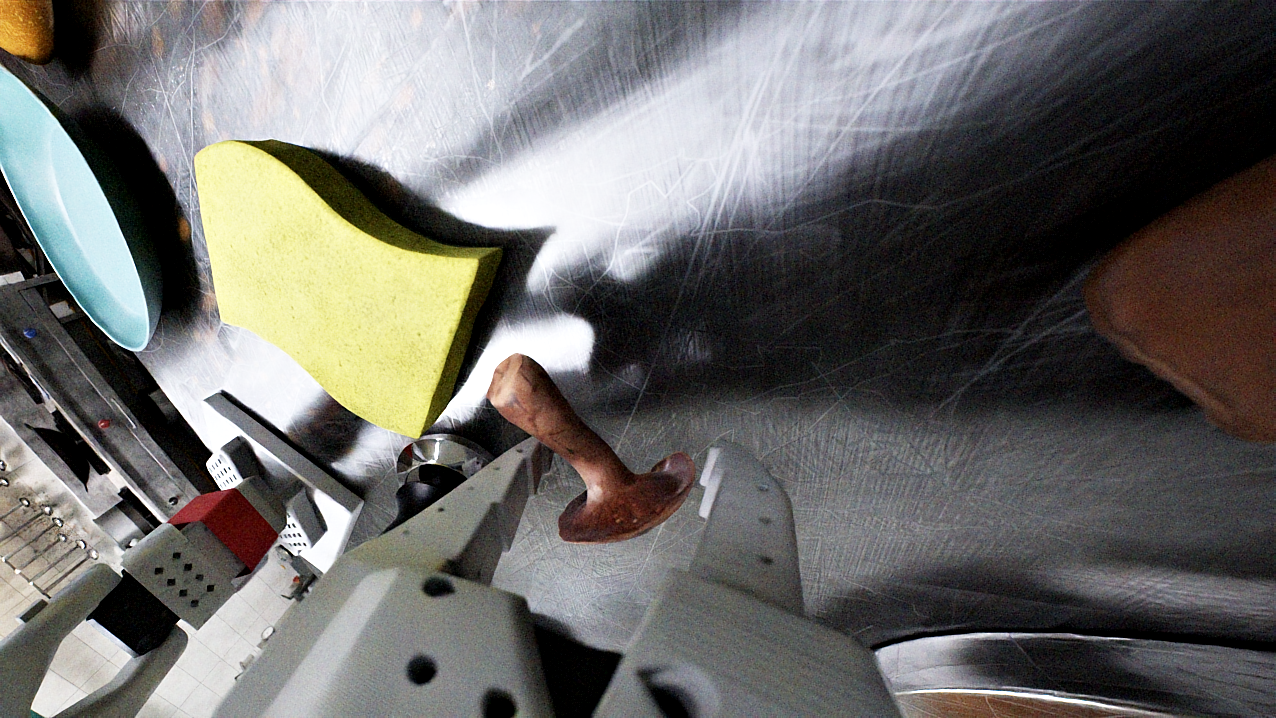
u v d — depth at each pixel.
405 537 0.066
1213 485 0.055
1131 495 0.058
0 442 1.494
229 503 0.173
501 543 0.078
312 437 0.210
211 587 0.165
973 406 0.059
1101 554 0.064
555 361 0.106
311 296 0.104
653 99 0.058
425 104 0.078
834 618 0.104
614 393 0.102
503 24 0.061
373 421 0.127
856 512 0.082
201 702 2.122
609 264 0.082
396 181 0.095
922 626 0.089
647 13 0.051
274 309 0.117
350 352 0.111
